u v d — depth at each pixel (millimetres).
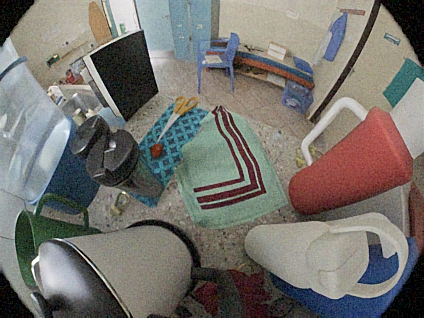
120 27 2304
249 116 1604
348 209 210
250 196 275
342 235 54
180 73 2125
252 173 289
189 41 1908
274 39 1599
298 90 1792
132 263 78
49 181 137
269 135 352
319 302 59
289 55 1720
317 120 1476
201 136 330
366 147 88
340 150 138
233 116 352
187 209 263
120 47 218
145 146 333
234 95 1800
